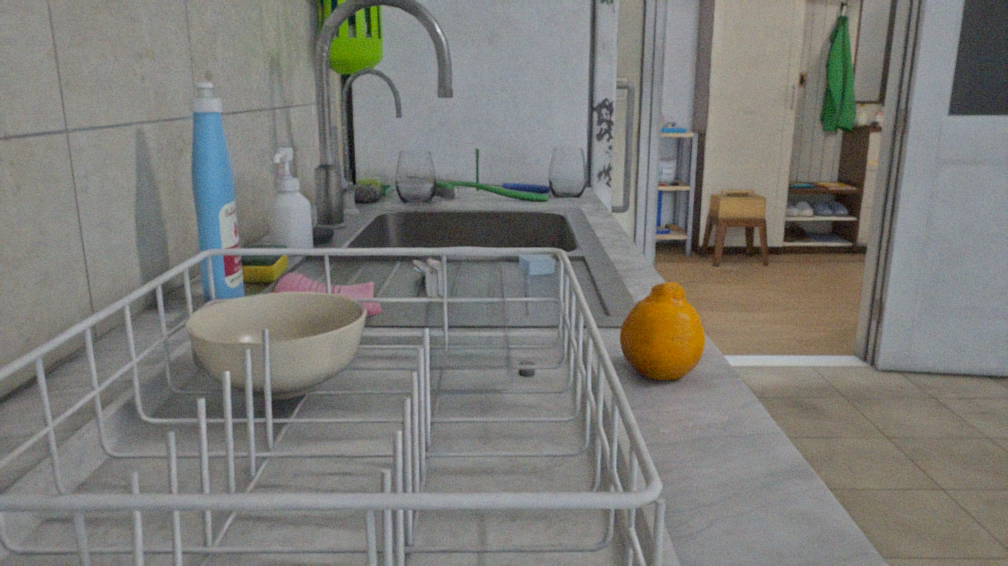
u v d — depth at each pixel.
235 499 0.259
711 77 4.910
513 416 0.564
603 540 0.379
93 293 0.738
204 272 0.815
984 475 2.292
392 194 1.713
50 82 0.669
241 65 1.147
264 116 1.256
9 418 0.570
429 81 1.792
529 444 0.520
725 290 4.334
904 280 3.011
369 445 0.519
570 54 1.773
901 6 2.909
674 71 5.308
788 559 0.401
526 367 0.620
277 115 1.325
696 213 5.259
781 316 3.852
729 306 4.025
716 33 4.841
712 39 4.865
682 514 0.443
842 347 3.400
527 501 0.259
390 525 0.304
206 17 1.013
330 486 0.466
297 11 1.450
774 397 2.863
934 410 2.747
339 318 0.616
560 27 1.758
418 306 0.873
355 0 1.200
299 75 1.465
